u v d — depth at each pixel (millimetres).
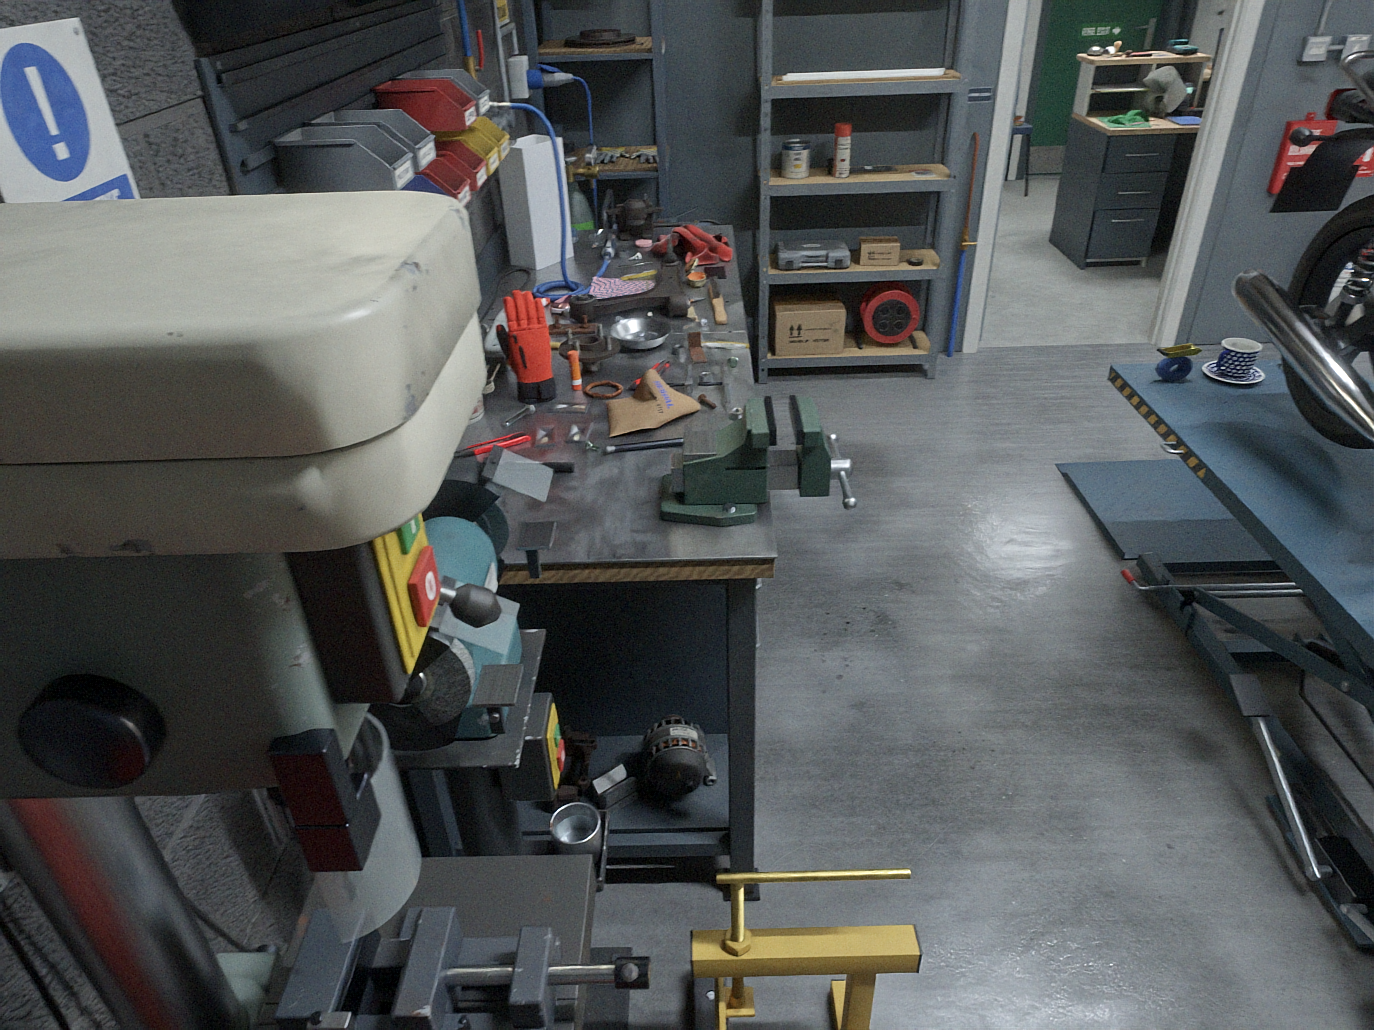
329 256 376
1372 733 2262
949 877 1962
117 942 609
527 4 3109
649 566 1450
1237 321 4238
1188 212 3993
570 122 3786
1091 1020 1699
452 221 424
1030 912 1887
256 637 427
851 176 3711
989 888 1936
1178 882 1934
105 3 954
